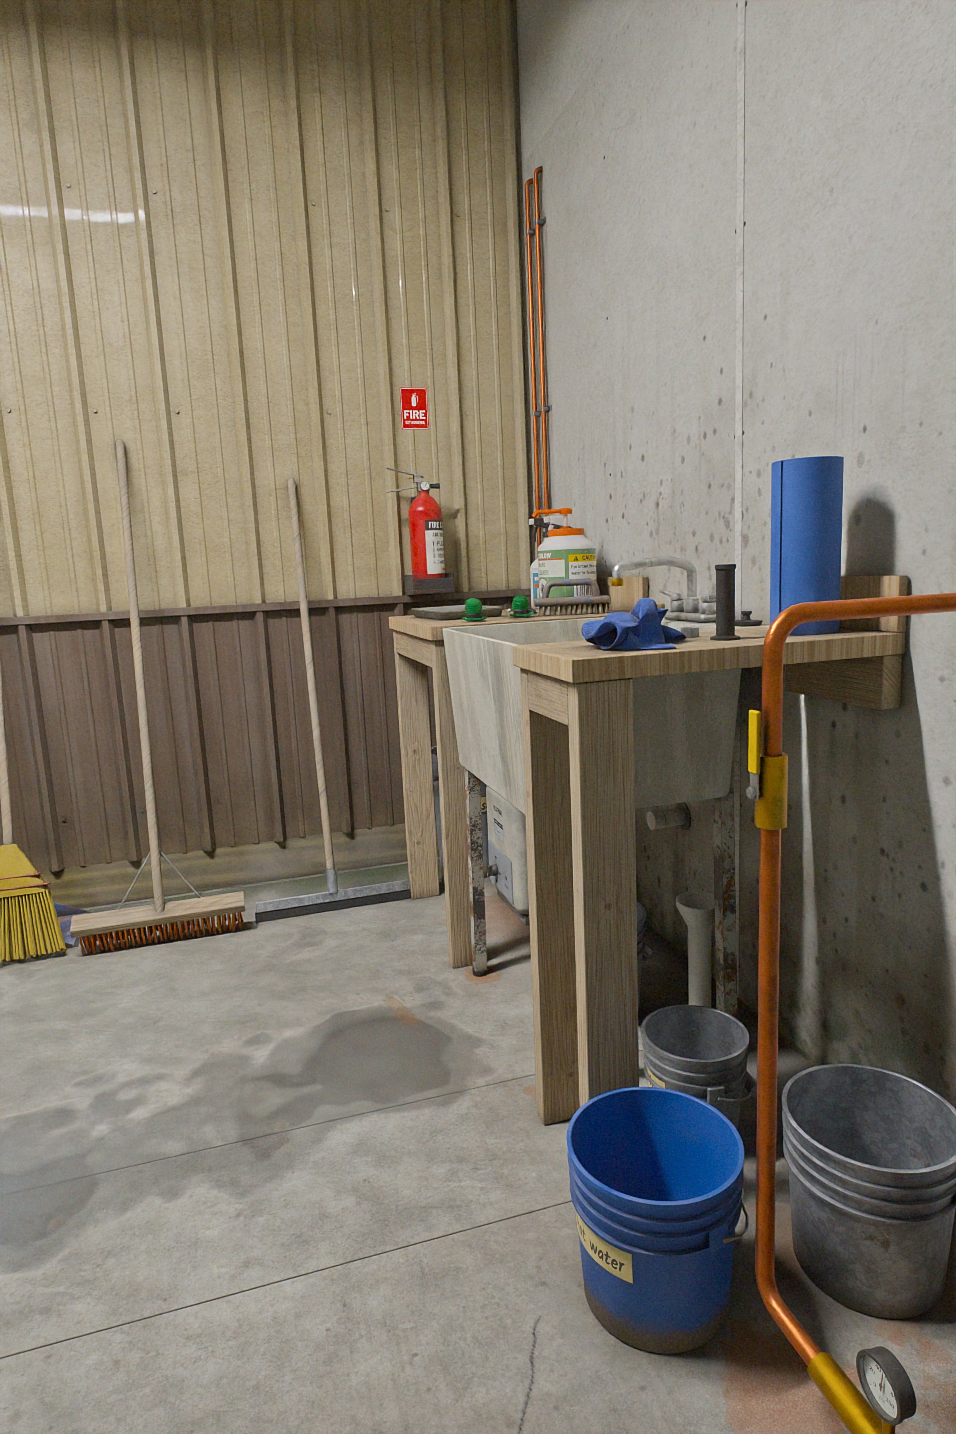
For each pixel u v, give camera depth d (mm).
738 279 1670
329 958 2240
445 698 2035
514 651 1410
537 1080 1542
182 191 2450
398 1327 1138
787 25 1473
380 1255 1259
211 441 2573
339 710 2792
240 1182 1425
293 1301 1186
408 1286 1202
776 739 890
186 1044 1857
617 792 1235
